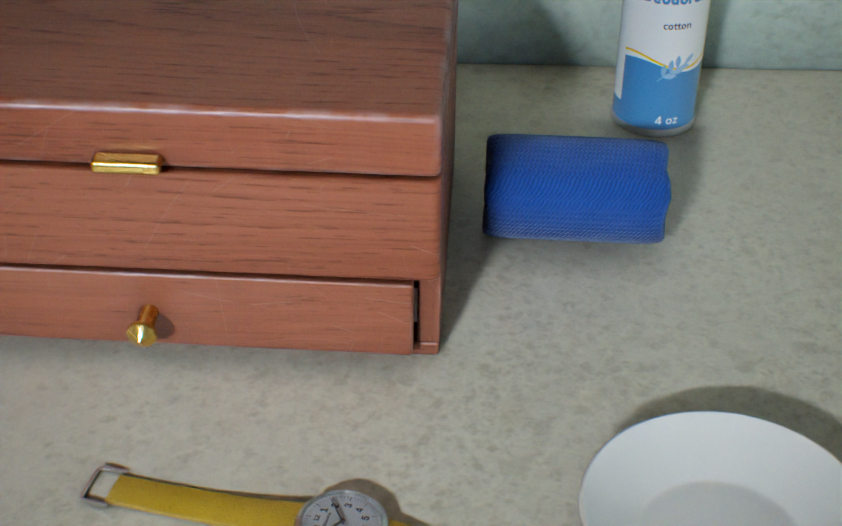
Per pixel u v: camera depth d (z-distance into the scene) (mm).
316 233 582
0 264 606
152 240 590
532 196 660
